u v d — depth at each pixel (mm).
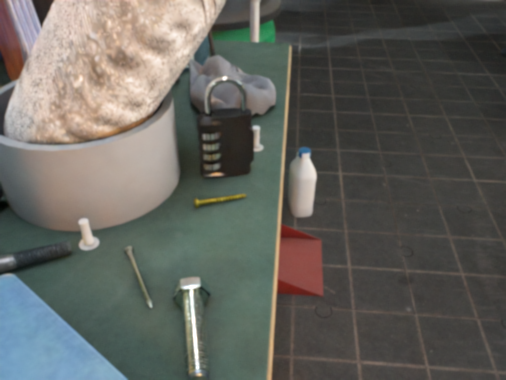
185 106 487
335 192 1799
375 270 1491
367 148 2039
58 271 310
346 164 1944
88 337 271
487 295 1417
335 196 1780
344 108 2316
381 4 3595
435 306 1384
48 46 299
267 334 274
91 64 291
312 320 1341
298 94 2430
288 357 1250
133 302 291
